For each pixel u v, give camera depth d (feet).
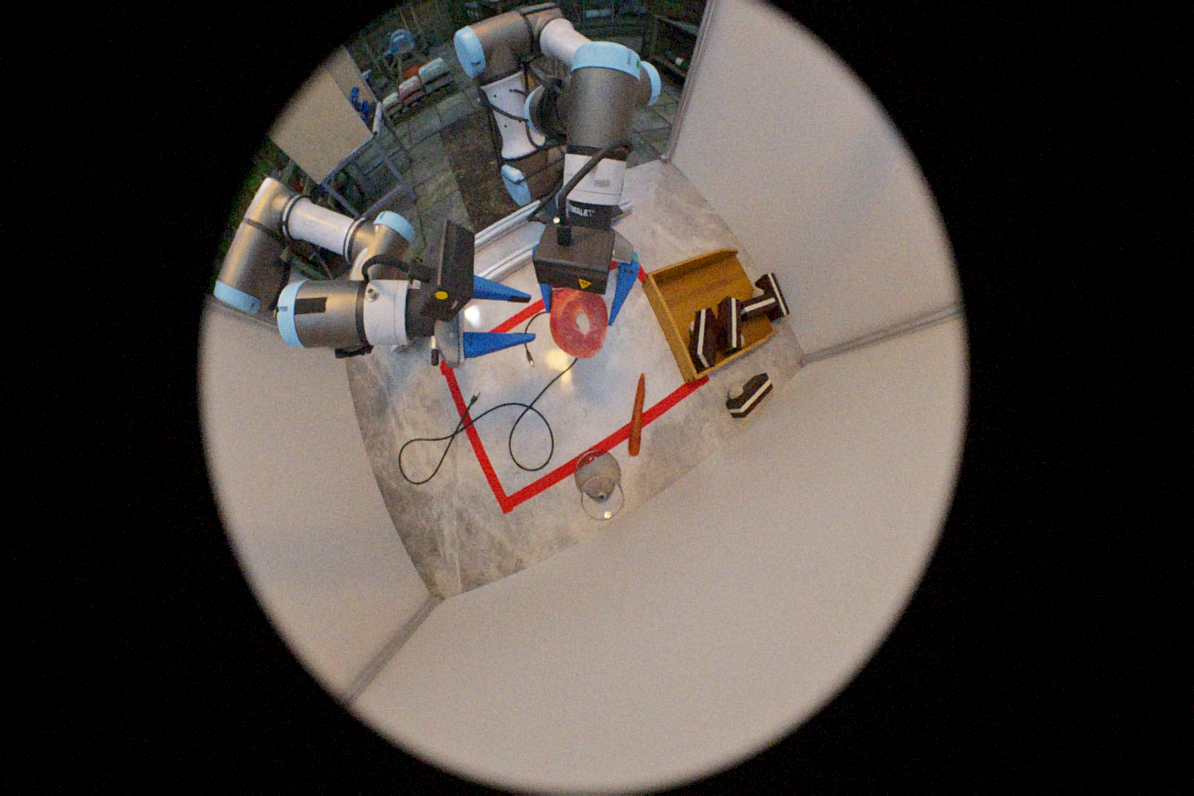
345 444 1.477
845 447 0.690
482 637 0.897
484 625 1.004
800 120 0.799
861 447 0.608
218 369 0.502
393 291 0.590
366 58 6.682
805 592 0.383
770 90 0.823
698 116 1.462
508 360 1.795
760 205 1.510
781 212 1.364
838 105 0.530
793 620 0.342
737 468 1.249
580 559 1.348
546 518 1.623
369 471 1.620
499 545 1.588
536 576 1.376
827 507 0.557
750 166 1.372
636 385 1.759
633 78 0.417
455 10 7.111
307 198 0.539
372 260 0.411
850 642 0.185
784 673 0.240
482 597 1.346
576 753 0.259
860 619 0.206
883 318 0.910
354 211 4.469
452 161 5.841
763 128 1.066
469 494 1.647
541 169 1.229
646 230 1.958
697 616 0.563
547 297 1.014
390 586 1.197
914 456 0.353
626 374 1.771
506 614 1.056
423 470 1.671
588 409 1.737
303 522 0.822
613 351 1.797
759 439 1.346
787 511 0.699
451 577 1.534
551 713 0.404
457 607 1.300
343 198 3.967
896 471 0.392
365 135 3.064
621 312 1.842
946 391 0.328
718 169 1.671
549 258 0.600
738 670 0.320
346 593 0.844
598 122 0.491
